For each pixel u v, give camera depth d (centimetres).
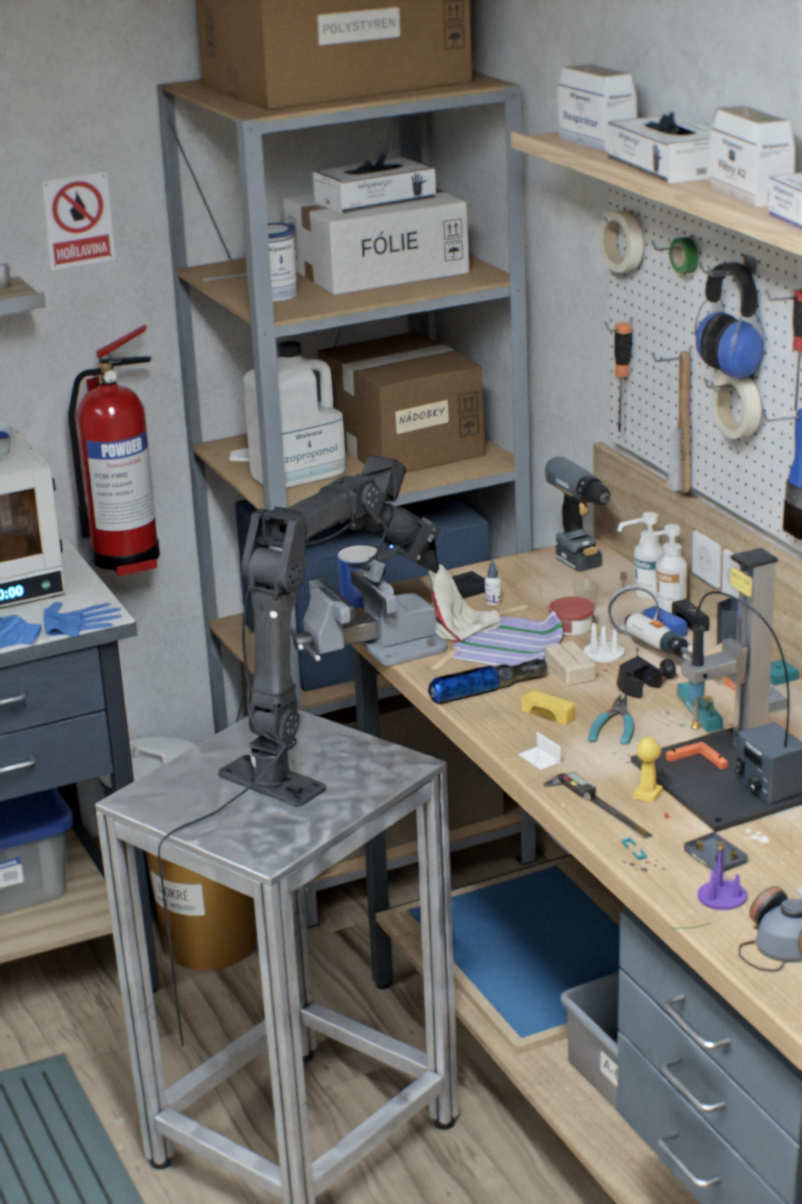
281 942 316.1
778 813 300.0
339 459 412.5
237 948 425.0
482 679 338.1
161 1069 357.8
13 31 386.3
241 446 433.3
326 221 389.2
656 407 365.1
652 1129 301.3
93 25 392.7
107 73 397.9
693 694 306.0
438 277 402.0
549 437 412.9
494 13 391.6
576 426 400.8
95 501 419.1
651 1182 327.4
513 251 394.3
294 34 364.5
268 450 388.6
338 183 391.3
